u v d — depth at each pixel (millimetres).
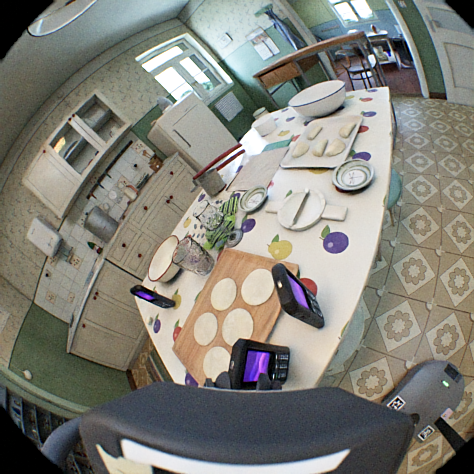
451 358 345
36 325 866
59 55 454
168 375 1264
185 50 2060
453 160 742
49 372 591
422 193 867
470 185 594
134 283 1576
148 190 1556
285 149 596
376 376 567
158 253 639
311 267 320
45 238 1106
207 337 351
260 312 321
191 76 2129
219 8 1252
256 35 1598
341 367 702
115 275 1440
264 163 622
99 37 743
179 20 1507
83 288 1548
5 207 730
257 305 334
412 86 1356
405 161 1056
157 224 1675
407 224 865
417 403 283
